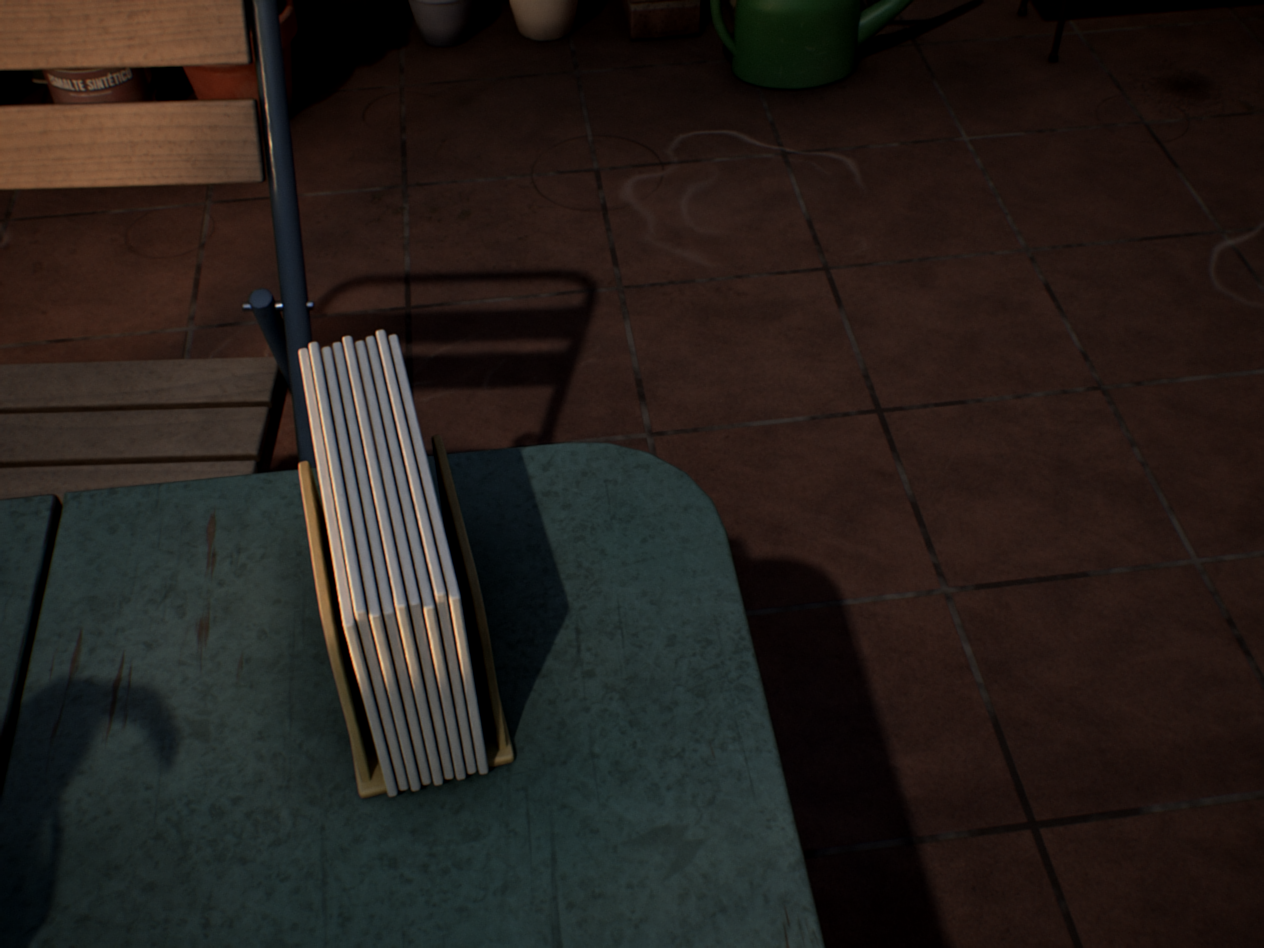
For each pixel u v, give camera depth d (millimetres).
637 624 615
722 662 600
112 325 1911
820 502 1666
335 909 521
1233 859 1334
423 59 2409
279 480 678
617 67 2385
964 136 2224
